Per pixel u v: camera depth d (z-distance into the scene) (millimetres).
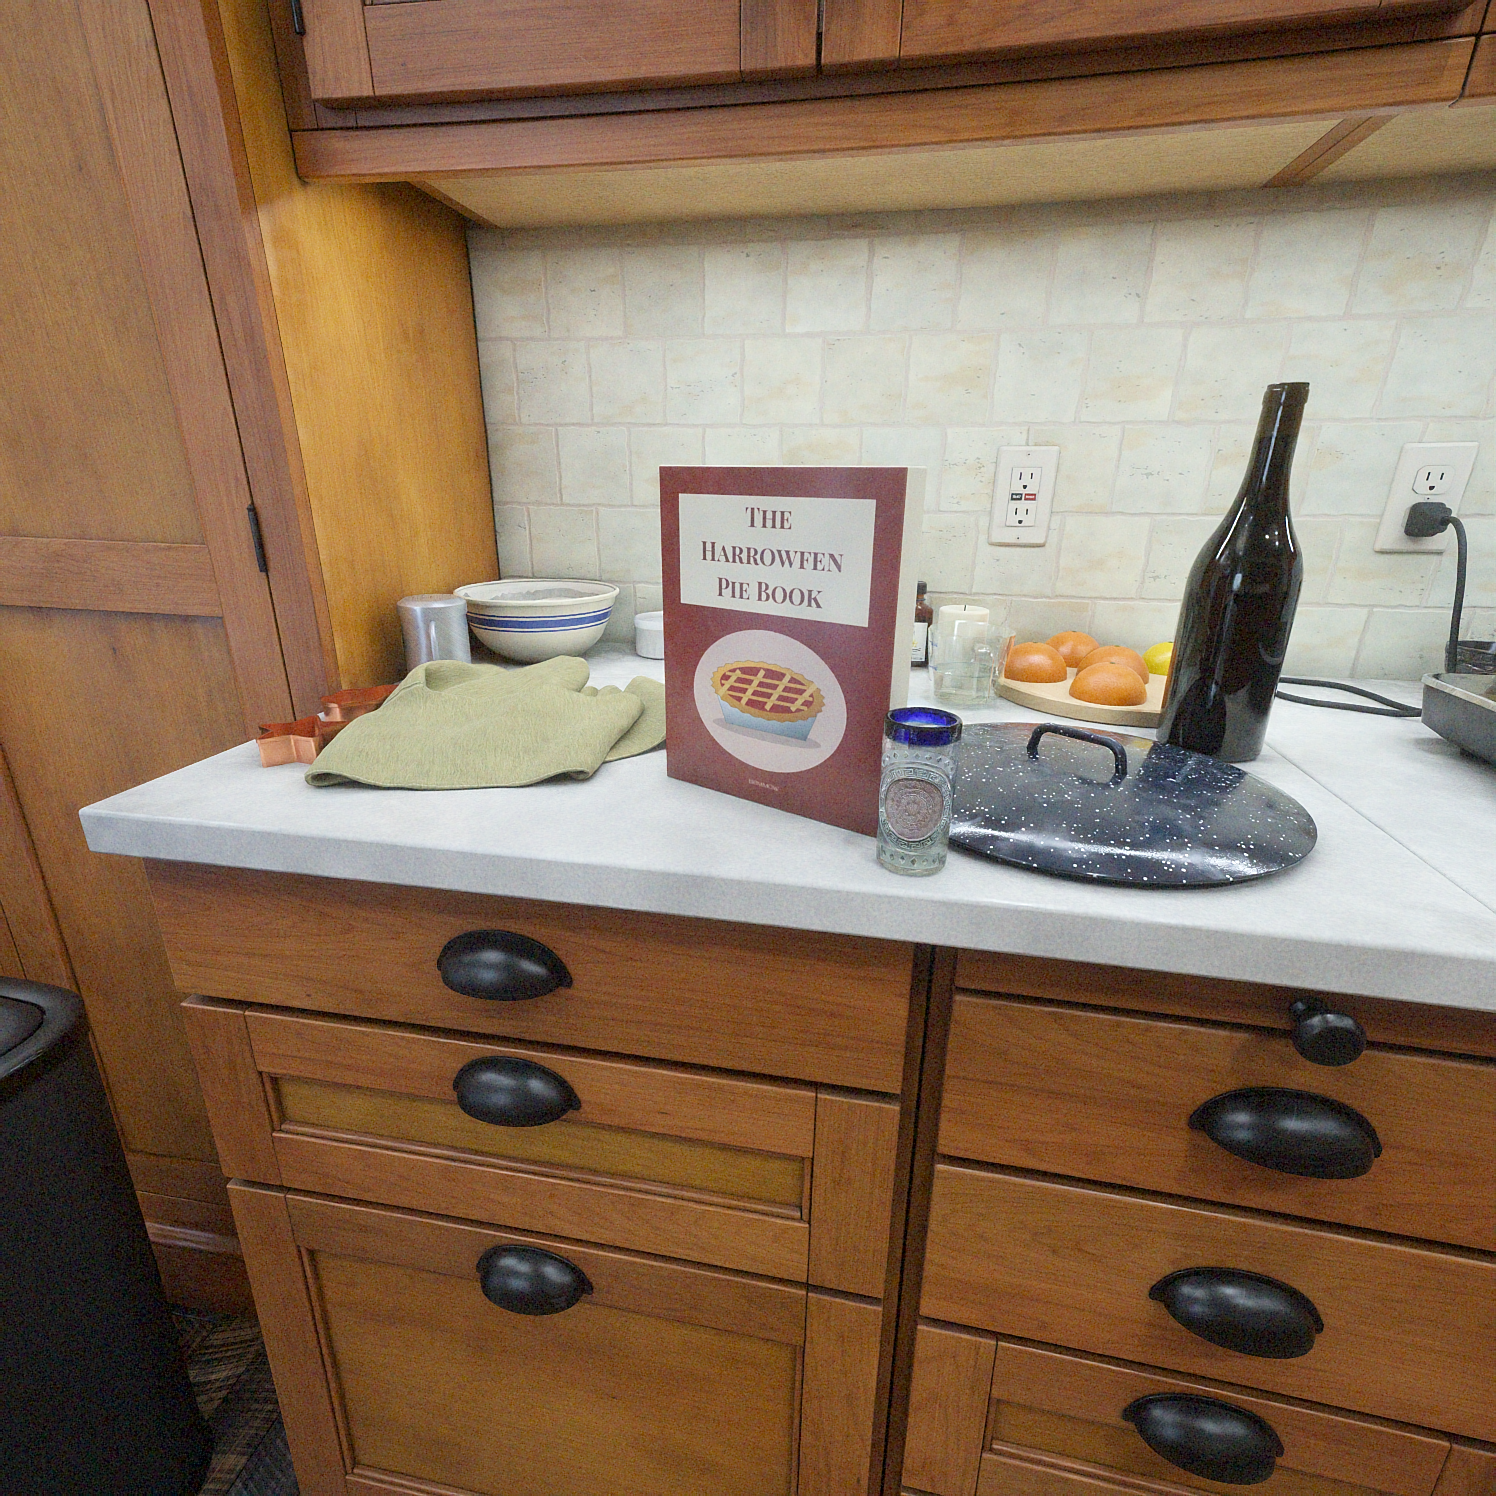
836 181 806
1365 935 426
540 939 556
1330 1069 475
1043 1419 624
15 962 1023
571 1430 743
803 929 485
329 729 668
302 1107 672
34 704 892
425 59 655
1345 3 543
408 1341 746
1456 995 421
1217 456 914
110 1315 829
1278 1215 524
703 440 1014
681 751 615
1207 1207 528
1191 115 590
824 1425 660
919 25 587
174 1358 924
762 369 974
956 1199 559
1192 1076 493
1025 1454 632
